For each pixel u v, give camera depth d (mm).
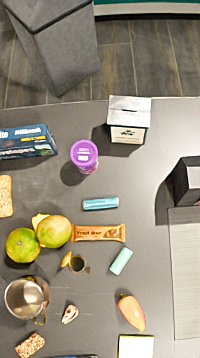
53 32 1256
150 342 547
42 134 566
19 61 1878
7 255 624
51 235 553
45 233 554
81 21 1307
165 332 560
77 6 1196
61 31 1284
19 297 582
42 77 1727
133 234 621
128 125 572
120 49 1851
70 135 692
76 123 700
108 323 573
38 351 562
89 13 1290
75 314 558
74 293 594
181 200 578
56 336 570
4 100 1796
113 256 611
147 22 1911
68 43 1392
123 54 1837
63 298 592
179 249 606
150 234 619
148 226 624
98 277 601
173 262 600
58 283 602
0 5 2073
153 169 657
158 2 1720
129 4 1743
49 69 1477
